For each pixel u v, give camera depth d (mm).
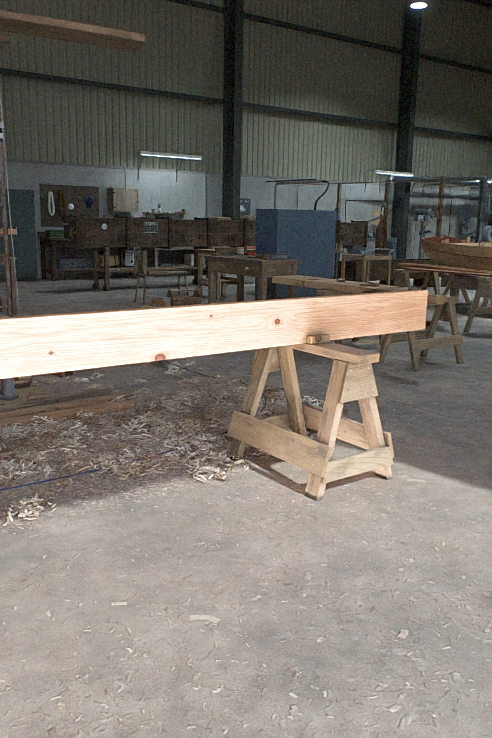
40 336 2746
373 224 20245
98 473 3652
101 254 15011
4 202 6178
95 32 6494
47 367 2786
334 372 3407
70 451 3980
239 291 9076
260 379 3832
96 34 6551
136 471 3606
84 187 14890
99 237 12324
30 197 13831
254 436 3746
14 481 3519
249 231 14230
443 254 10706
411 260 14667
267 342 3439
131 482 3538
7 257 6280
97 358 2909
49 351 2779
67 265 14425
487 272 8648
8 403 4927
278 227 8773
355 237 16034
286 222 8834
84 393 4972
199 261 11853
